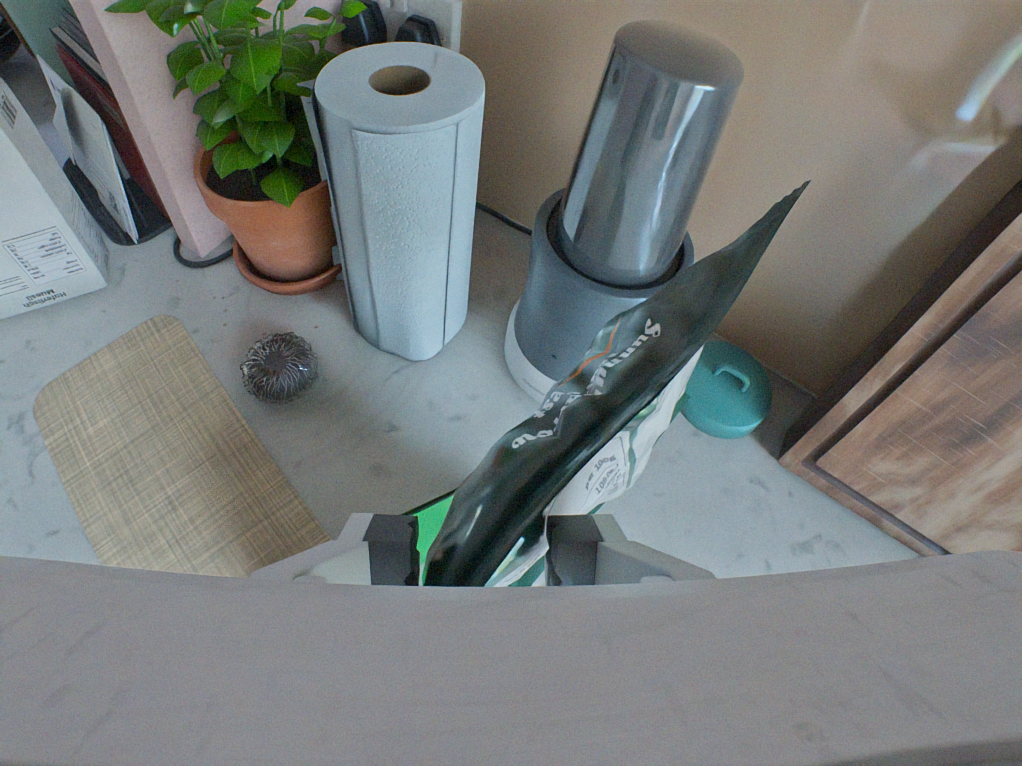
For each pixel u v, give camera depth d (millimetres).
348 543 107
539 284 430
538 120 527
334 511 468
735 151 435
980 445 382
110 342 525
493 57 497
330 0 522
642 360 125
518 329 505
